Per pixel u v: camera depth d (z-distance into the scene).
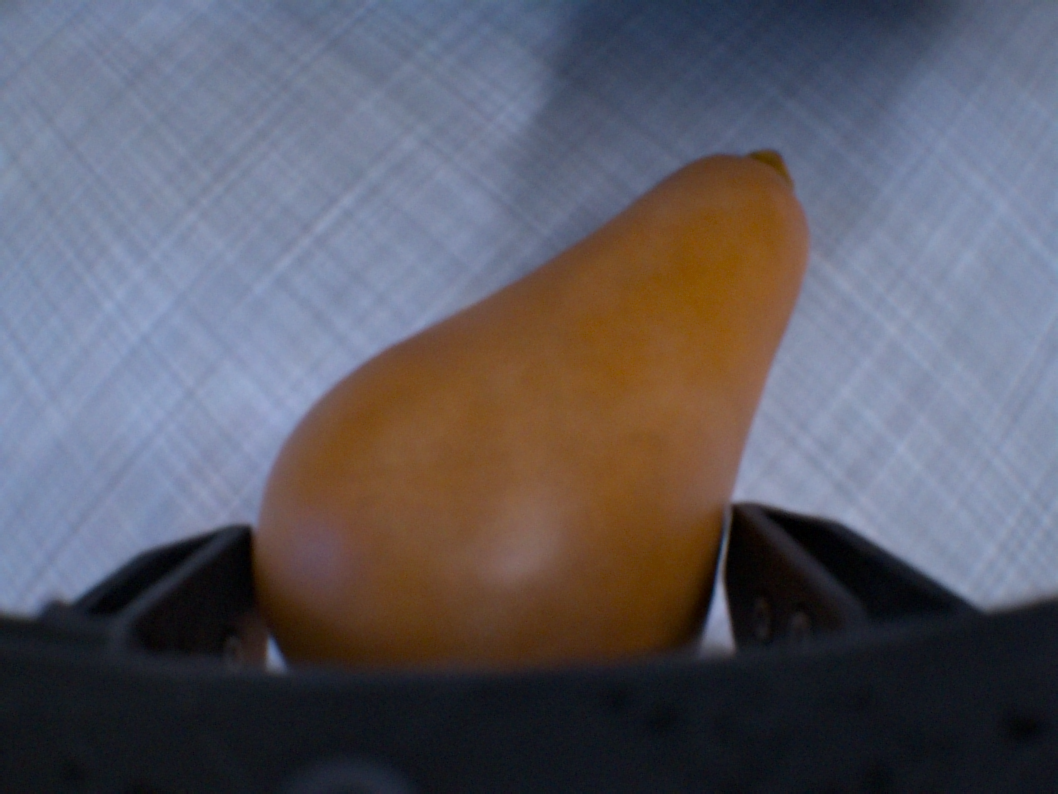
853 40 0.156
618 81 0.156
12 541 0.144
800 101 0.154
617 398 0.088
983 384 0.142
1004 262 0.146
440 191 0.153
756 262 0.111
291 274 0.151
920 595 0.075
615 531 0.079
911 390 0.142
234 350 0.149
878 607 0.081
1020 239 0.147
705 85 0.155
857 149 0.151
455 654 0.072
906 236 0.148
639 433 0.086
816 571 0.071
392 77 0.158
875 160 0.151
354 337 0.148
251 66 0.160
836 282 0.147
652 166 0.152
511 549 0.074
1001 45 0.156
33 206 0.158
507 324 0.095
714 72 0.155
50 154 0.160
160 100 0.160
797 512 0.091
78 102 0.162
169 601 0.074
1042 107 0.152
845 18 0.157
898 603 0.078
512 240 0.150
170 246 0.154
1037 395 0.141
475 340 0.092
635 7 0.159
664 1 0.159
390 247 0.151
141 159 0.158
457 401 0.082
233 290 0.151
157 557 0.088
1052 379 0.141
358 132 0.156
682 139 0.153
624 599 0.078
